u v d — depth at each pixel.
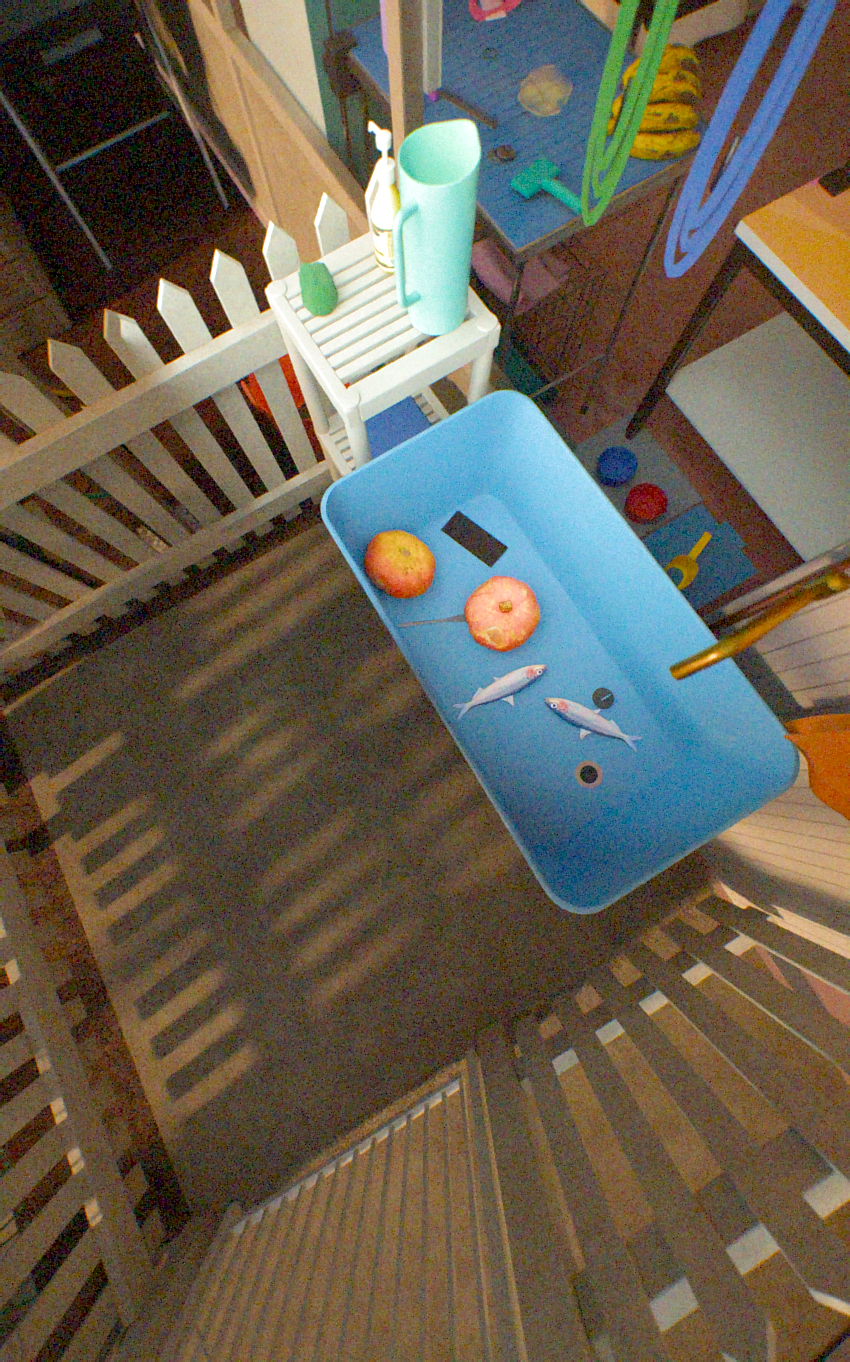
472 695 1.066
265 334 1.019
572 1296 0.667
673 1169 0.748
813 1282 0.551
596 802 1.002
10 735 1.653
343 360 0.859
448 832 1.495
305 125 1.315
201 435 1.197
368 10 1.148
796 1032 0.843
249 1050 1.403
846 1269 0.546
